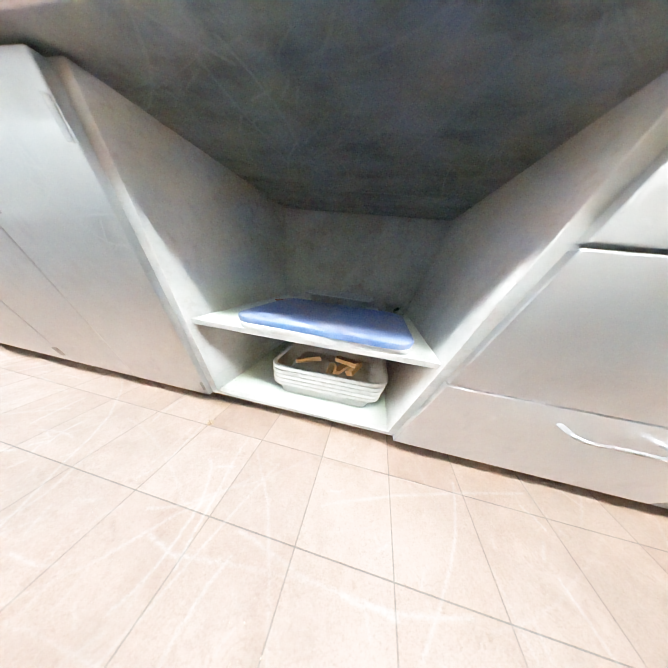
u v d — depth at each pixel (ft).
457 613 0.961
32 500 1.182
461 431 1.292
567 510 1.480
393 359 1.138
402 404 1.499
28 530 1.062
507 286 0.754
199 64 0.577
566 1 0.367
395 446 1.853
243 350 2.108
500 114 0.623
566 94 0.537
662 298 0.598
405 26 0.432
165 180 0.949
